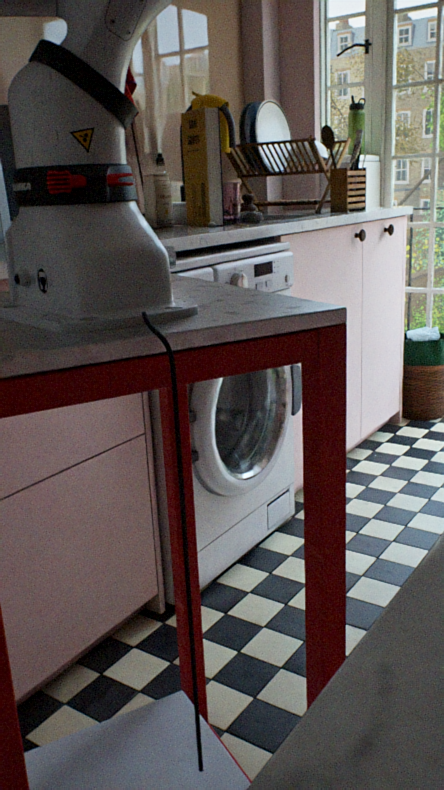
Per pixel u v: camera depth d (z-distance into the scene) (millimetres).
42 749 997
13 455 1293
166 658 1573
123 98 670
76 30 638
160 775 942
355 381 2562
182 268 1577
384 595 1770
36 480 1346
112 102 664
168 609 1757
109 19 639
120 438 1532
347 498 2325
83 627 1508
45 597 1404
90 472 1467
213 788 917
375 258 2575
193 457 1653
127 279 630
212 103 2340
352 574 1872
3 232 1700
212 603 1773
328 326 660
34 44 1986
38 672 1414
